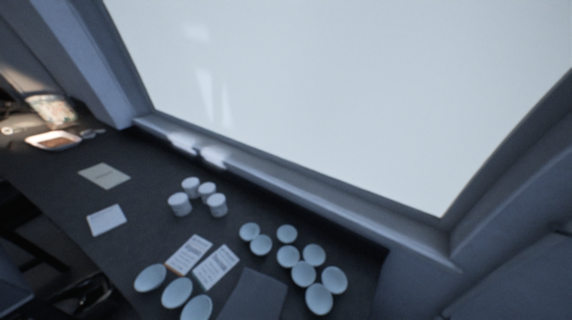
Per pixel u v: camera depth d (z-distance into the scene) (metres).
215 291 0.733
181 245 0.875
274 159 1.070
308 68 0.739
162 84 1.345
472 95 0.546
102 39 1.289
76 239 0.916
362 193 0.861
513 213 0.511
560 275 0.535
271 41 0.768
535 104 0.506
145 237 0.910
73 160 1.368
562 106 0.480
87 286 1.532
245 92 0.971
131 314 1.491
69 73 1.371
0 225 1.413
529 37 0.469
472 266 0.633
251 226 0.908
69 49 1.210
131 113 1.500
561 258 0.516
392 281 0.860
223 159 1.107
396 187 0.782
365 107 0.695
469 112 0.564
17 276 0.915
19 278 0.913
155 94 1.463
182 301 0.667
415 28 0.540
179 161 1.367
